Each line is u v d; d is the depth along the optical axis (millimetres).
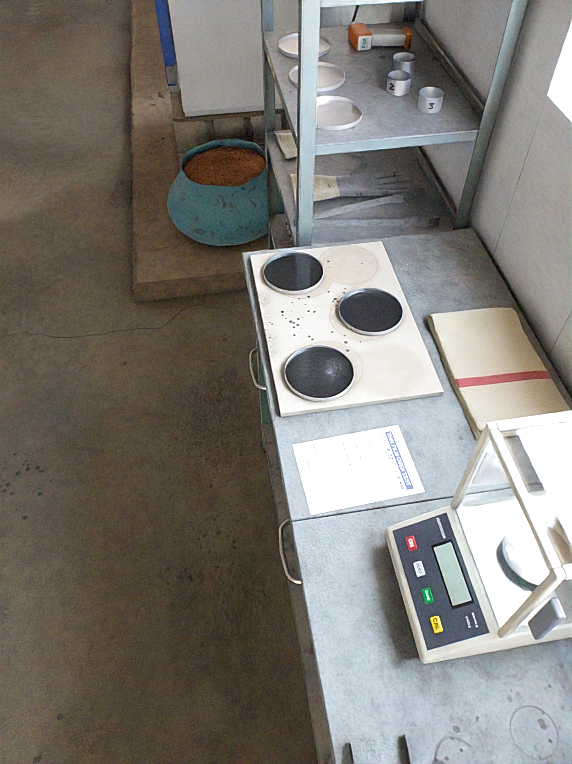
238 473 2072
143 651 1712
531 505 709
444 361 1264
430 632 873
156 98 3513
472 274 1440
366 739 837
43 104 3682
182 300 2606
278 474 1875
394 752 828
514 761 821
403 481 1090
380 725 848
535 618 760
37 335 2478
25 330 2496
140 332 2488
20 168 3245
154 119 3364
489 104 1327
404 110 1430
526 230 1320
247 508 1989
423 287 1412
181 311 2564
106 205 3036
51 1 4700
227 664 1690
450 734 841
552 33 1137
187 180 2527
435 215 1667
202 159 2628
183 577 1845
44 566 1867
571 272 1175
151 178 3002
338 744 834
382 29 1630
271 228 2146
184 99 2686
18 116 3592
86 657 1702
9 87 3819
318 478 1094
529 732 842
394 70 1537
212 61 2581
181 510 1985
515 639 847
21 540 1920
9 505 1997
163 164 3080
